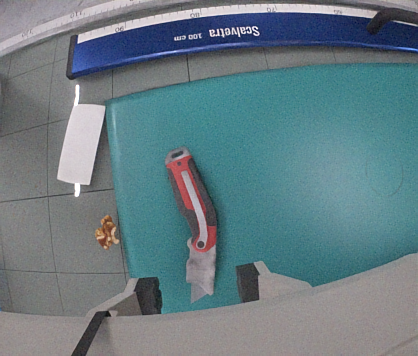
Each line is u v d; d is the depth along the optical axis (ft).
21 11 4.548
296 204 0.853
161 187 0.884
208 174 0.880
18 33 1.020
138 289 0.354
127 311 0.325
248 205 0.862
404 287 0.194
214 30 0.891
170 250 0.861
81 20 0.992
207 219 0.797
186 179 0.813
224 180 0.875
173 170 0.824
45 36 0.999
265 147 0.879
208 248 0.797
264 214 0.856
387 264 0.250
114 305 0.306
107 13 0.986
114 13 0.983
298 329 0.186
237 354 0.171
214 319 0.222
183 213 0.806
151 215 0.876
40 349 0.176
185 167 0.822
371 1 0.929
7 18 4.569
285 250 0.839
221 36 0.886
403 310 0.164
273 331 0.191
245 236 0.852
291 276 0.828
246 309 0.231
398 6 0.921
